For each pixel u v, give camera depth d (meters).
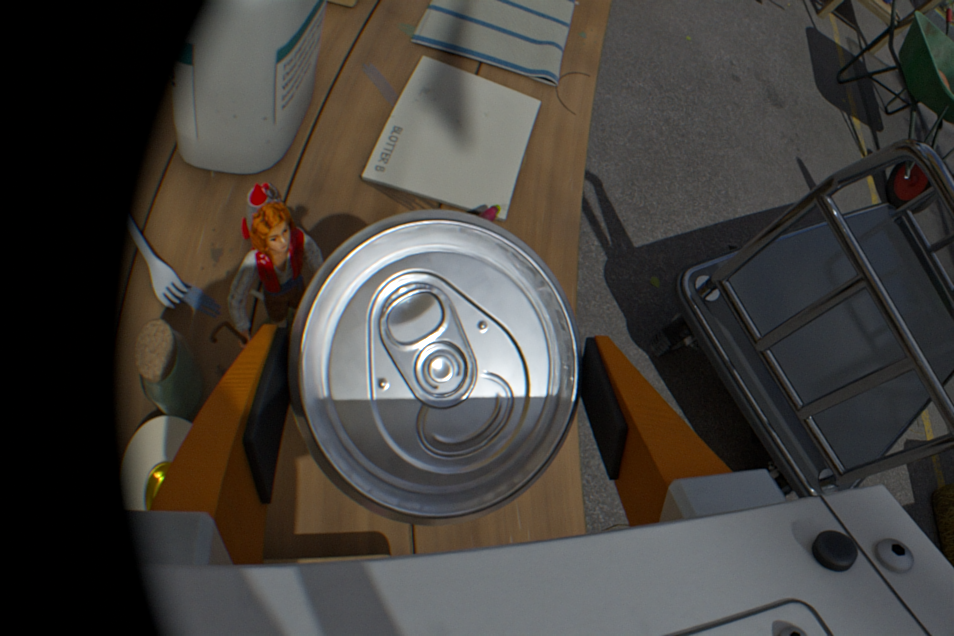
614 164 1.378
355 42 0.269
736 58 1.999
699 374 1.402
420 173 0.309
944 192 0.727
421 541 0.255
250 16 0.105
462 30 0.357
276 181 0.209
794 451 1.197
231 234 0.176
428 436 0.076
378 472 0.069
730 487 0.085
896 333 0.977
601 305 1.227
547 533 0.328
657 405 0.100
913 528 0.081
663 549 0.056
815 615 0.059
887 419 1.499
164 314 0.124
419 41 0.318
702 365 1.420
